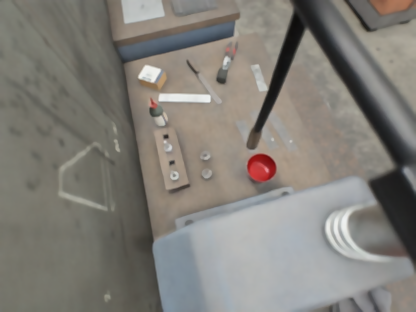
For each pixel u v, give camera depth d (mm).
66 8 603
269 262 300
